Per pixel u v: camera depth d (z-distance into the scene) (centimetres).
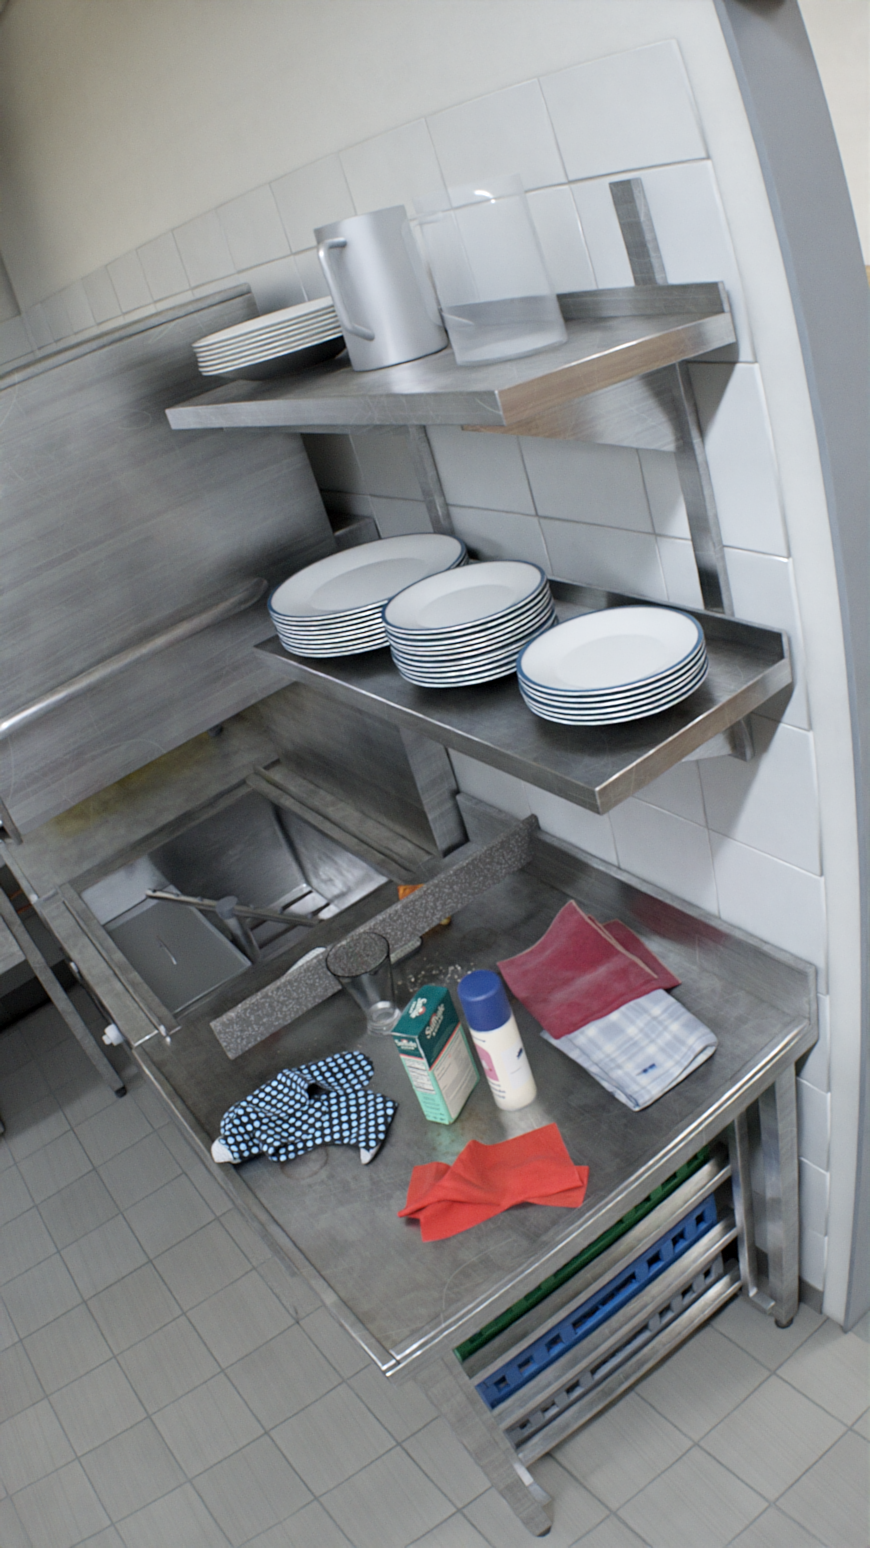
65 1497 175.8
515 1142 129.6
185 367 135.6
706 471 100.3
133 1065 296.2
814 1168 152.3
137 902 224.1
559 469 120.1
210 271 161.7
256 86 122.4
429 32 93.0
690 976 146.3
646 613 108.0
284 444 148.0
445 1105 133.3
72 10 147.9
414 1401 184.4
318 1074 149.7
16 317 263.5
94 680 138.6
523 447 123.2
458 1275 114.5
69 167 186.4
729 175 77.8
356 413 91.3
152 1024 171.9
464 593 120.8
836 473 88.2
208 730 260.5
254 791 232.8
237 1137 138.2
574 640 108.9
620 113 81.6
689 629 102.2
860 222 176.8
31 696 138.2
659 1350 164.5
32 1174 265.8
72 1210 251.1
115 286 197.7
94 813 242.9
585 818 157.8
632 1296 155.9
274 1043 158.4
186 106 138.9
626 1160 122.4
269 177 133.4
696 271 87.0
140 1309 219.0
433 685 113.8
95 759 146.5
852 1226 150.0
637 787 95.2
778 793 118.1
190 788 239.5
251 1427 186.1
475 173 101.5
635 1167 119.2
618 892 156.0
